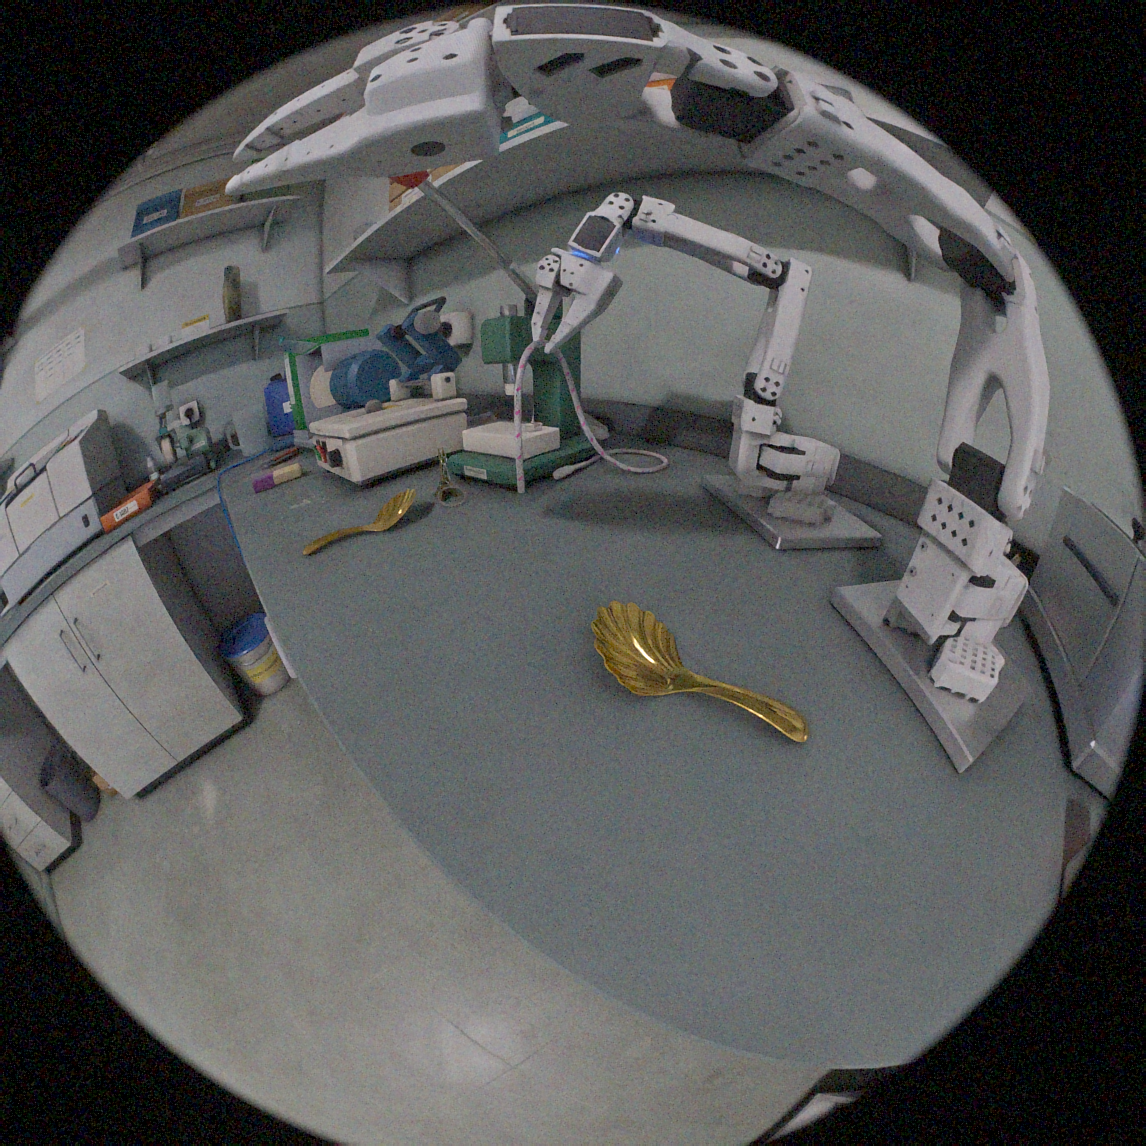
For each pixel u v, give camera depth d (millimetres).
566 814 122
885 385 304
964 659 120
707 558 269
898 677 153
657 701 164
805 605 218
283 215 659
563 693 171
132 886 344
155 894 386
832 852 91
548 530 308
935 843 72
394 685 174
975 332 55
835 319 304
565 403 432
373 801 911
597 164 289
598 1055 324
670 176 296
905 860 74
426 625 212
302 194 669
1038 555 184
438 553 281
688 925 82
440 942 590
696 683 165
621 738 149
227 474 673
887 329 258
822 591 231
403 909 653
